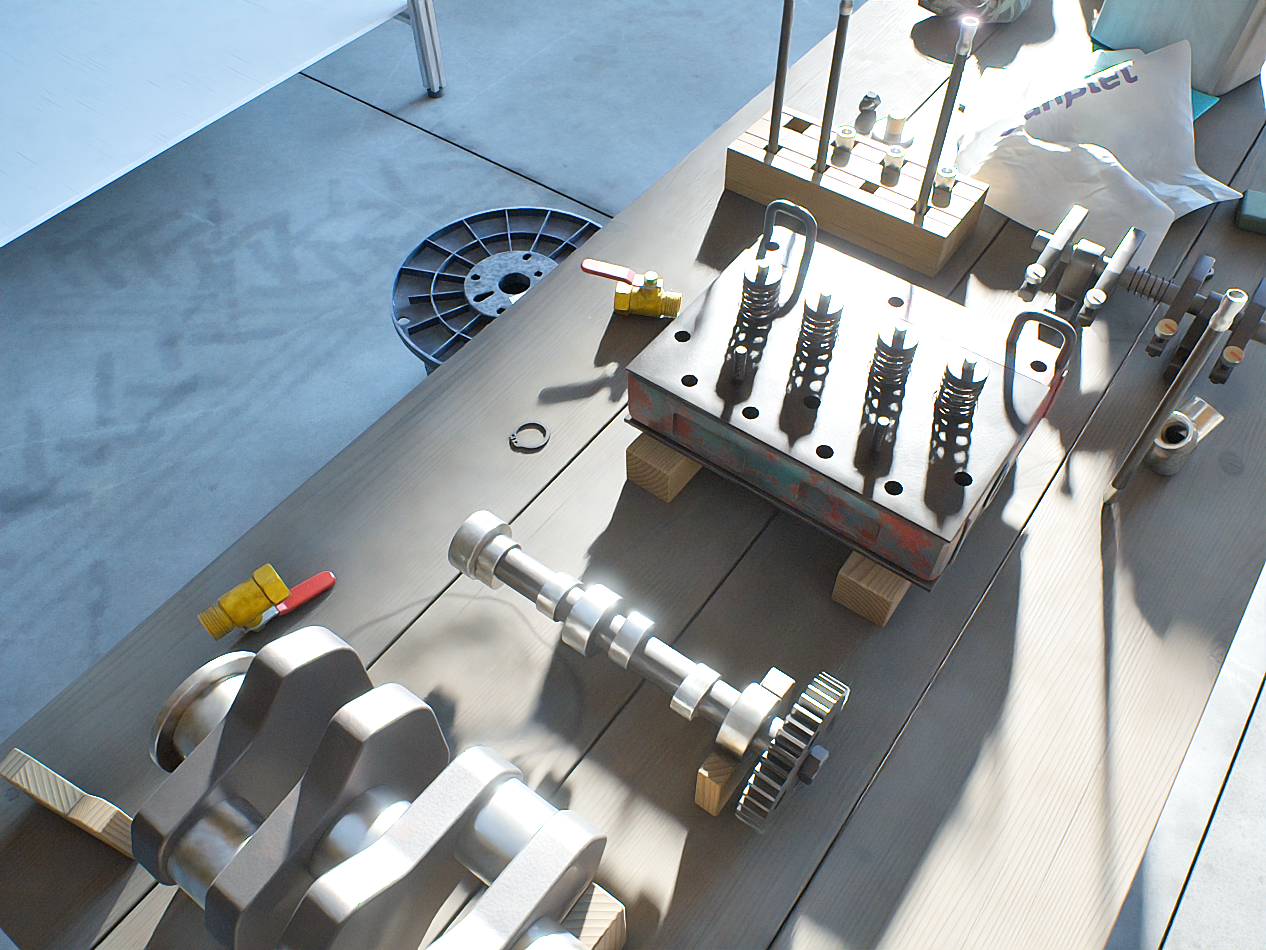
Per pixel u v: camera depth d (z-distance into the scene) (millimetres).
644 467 706
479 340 822
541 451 750
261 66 2132
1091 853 567
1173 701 623
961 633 655
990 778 594
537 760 604
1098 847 569
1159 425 641
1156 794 587
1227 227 903
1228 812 1374
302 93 2485
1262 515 708
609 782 595
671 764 601
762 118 935
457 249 1682
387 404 1848
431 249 1683
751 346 688
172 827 462
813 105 1026
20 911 552
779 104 866
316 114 2428
